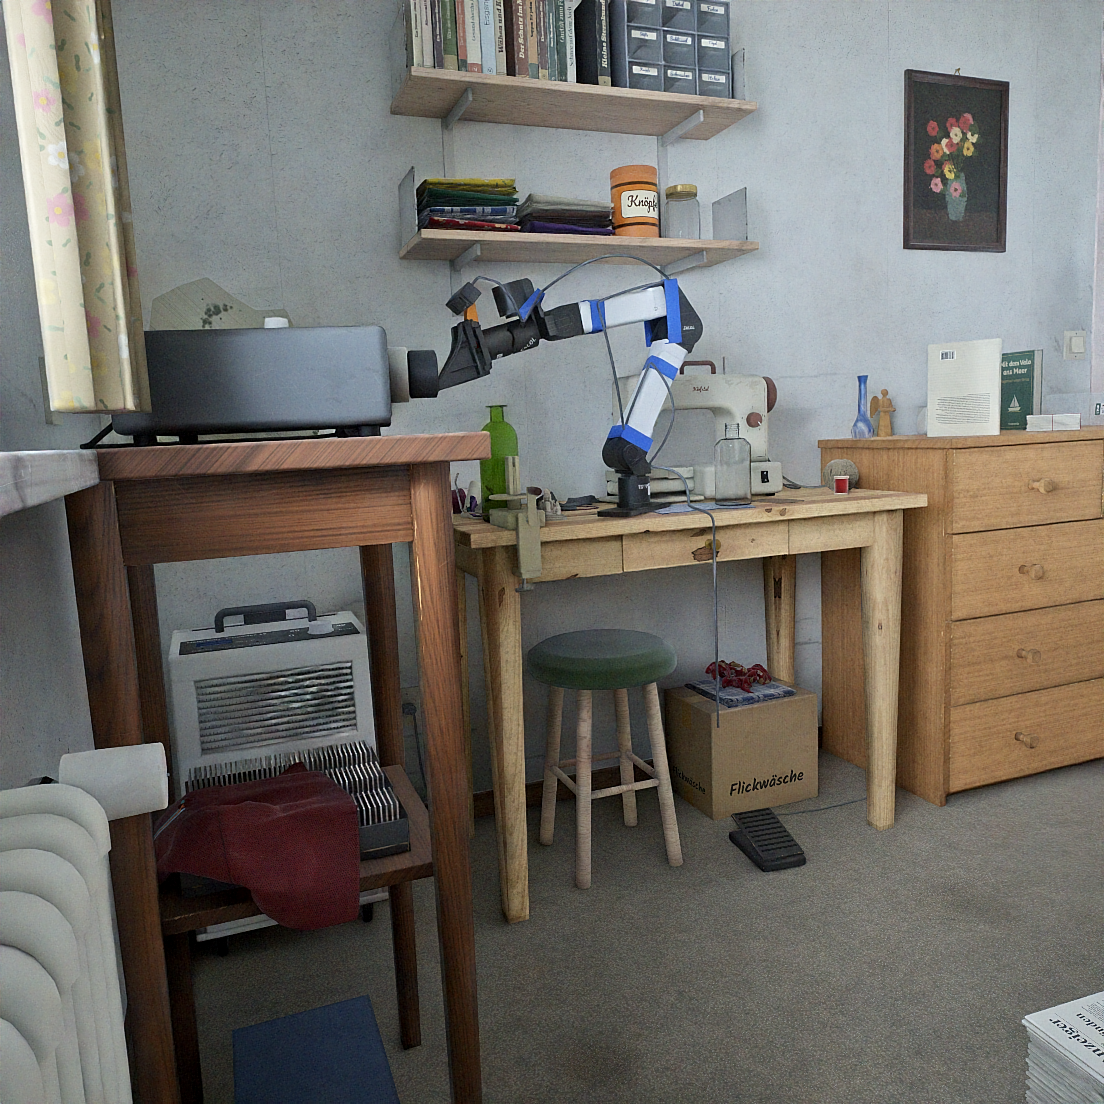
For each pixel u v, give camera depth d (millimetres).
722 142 2177
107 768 578
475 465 2038
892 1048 1287
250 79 1785
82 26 664
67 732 1106
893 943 1543
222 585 1867
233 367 865
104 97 708
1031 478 2030
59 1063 397
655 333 1729
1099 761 2289
